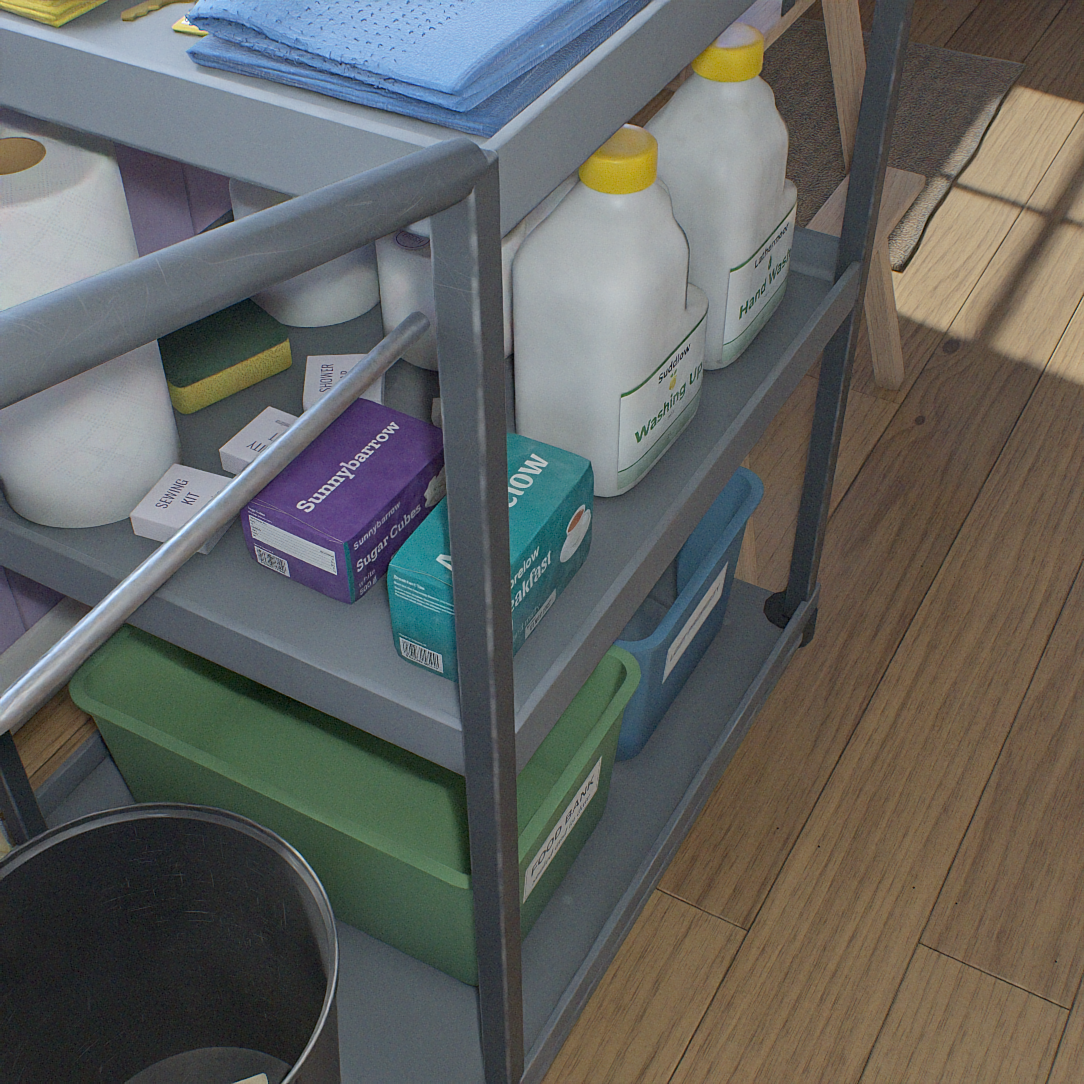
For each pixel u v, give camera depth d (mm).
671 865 1399
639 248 898
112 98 647
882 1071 1250
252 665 886
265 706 1346
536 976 1153
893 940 1339
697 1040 1271
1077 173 2309
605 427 955
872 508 1756
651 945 1338
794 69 2556
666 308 933
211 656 905
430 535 863
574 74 616
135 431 956
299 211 481
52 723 1528
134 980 1036
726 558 1305
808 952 1331
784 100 2476
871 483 1788
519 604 875
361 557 916
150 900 993
